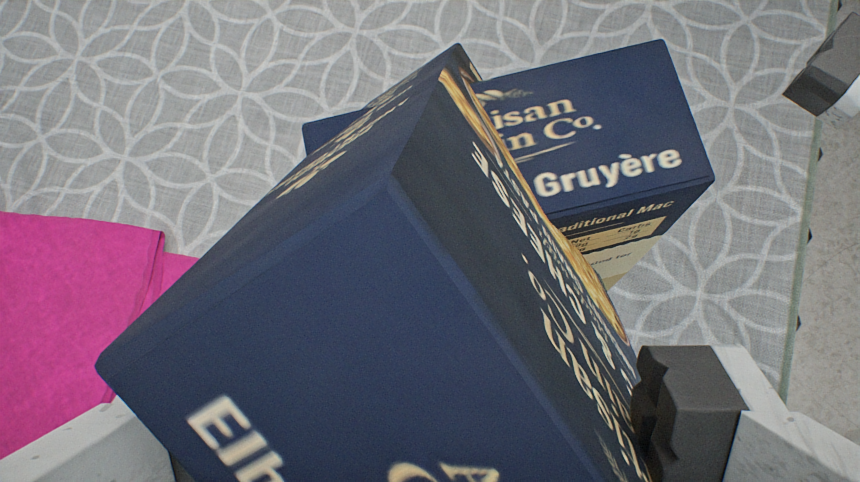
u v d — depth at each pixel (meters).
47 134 0.424
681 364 0.094
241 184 0.404
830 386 0.348
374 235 0.067
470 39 0.419
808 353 0.354
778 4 0.408
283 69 0.423
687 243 0.373
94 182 0.412
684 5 0.413
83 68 0.435
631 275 0.371
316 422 0.075
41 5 0.451
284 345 0.072
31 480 0.074
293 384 0.073
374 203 0.065
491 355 0.071
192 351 0.073
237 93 0.421
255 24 0.434
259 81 0.422
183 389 0.074
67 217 0.402
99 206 0.408
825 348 0.354
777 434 0.080
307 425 0.075
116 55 0.436
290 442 0.076
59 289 0.390
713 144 0.388
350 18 0.429
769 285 0.364
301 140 0.409
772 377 0.351
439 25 0.423
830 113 0.148
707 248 0.372
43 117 0.428
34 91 0.433
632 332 0.363
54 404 0.372
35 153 0.421
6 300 0.391
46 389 0.375
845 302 0.359
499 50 0.415
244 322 0.071
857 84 0.140
